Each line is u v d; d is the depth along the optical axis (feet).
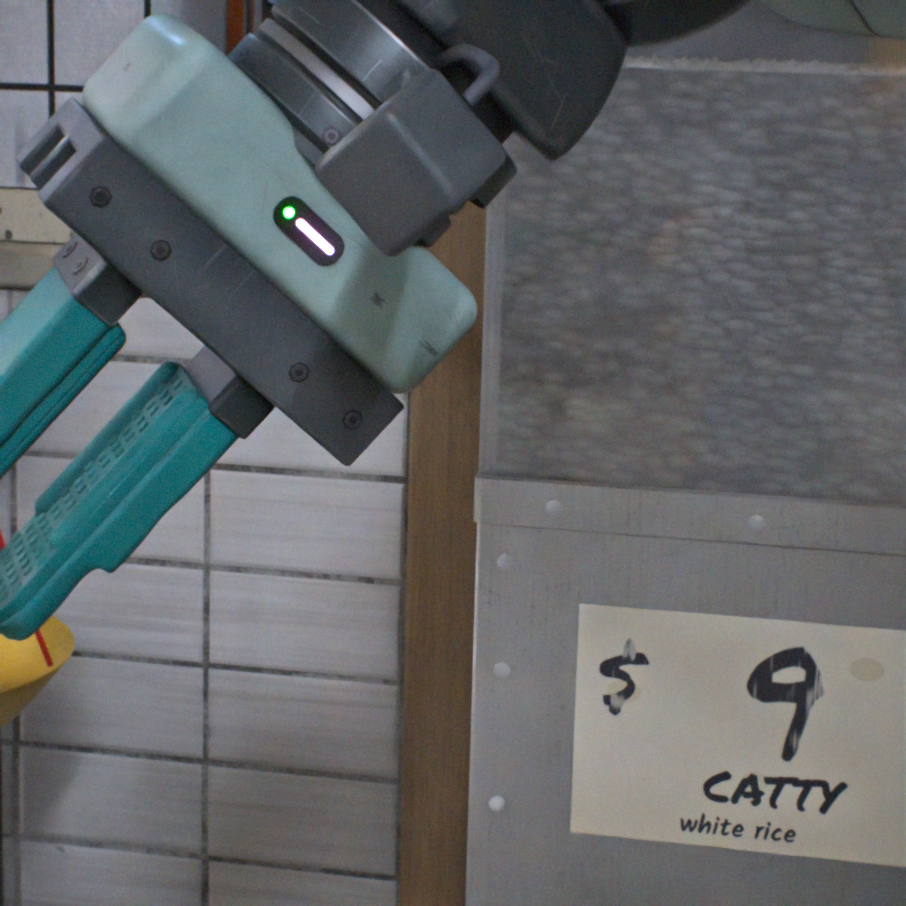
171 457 1.608
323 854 3.454
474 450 3.126
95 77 1.591
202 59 1.483
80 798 3.526
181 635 3.431
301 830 3.453
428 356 1.612
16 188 3.471
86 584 3.448
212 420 1.608
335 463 3.320
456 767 3.228
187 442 1.608
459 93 1.539
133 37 1.587
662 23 1.609
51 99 3.441
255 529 3.369
